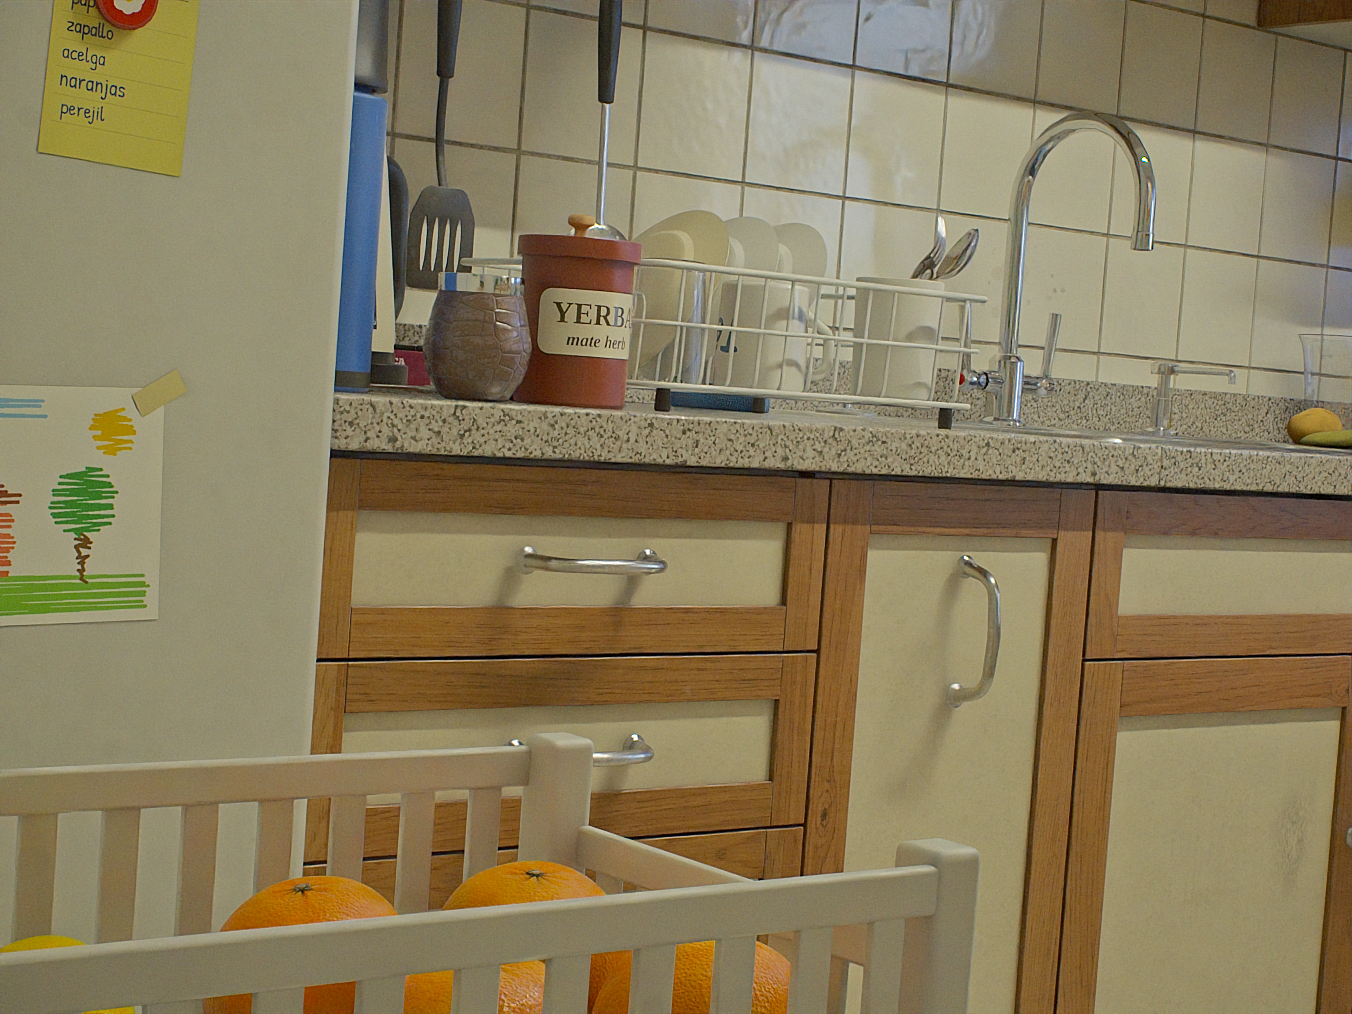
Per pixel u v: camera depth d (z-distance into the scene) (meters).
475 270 2.395
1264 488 2.223
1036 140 2.671
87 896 1.489
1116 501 2.127
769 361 2.036
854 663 1.946
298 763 0.874
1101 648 2.131
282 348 1.542
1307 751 2.341
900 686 1.989
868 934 0.743
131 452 1.482
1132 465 2.106
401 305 2.096
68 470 1.457
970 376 2.661
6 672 1.444
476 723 1.728
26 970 0.567
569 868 0.873
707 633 1.847
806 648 1.912
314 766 0.878
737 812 1.881
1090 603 2.117
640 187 2.514
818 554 1.911
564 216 2.457
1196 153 3.058
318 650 1.634
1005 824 2.082
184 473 1.506
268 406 1.539
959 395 2.800
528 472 1.730
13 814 0.807
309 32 1.535
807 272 2.195
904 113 2.738
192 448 1.508
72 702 1.472
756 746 1.896
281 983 0.610
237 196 1.513
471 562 1.714
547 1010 0.666
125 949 0.583
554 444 1.718
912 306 2.138
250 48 1.510
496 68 2.390
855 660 1.946
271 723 1.560
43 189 1.433
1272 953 2.333
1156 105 3.003
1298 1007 2.366
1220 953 2.283
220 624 1.531
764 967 0.770
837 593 1.928
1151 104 2.997
